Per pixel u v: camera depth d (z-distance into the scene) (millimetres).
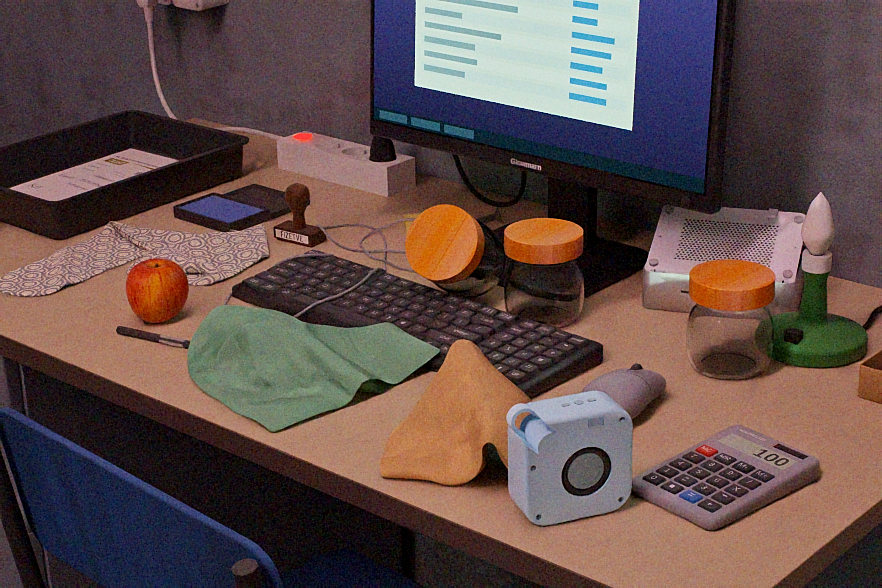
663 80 1785
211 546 1403
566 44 1858
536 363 1697
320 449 1582
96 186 2312
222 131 2364
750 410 1633
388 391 1695
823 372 1708
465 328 1783
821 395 1659
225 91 2569
